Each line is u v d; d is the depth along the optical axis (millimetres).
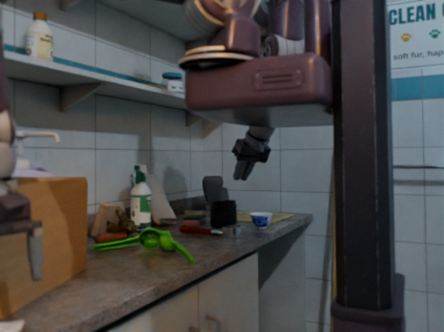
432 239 1603
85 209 933
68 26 1320
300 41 978
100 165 1431
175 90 1610
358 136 654
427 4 1628
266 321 1866
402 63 1663
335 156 681
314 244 1802
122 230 1266
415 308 1624
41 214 762
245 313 1213
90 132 1394
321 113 704
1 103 536
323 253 1784
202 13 611
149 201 1420
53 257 796
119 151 1518
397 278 805
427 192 1614
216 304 1058
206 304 1013
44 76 1118
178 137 1866
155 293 798
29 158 1183
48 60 1106
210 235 1319
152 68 1706
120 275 874
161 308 850
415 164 1564
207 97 633
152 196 1535
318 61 576
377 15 653
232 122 863
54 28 1271
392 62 1679
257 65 604
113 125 1493
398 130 1665
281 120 828
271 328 1855
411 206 1638
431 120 1614
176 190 1842
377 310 637
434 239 1600
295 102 588
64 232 840
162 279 842
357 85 656
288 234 1831
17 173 962
